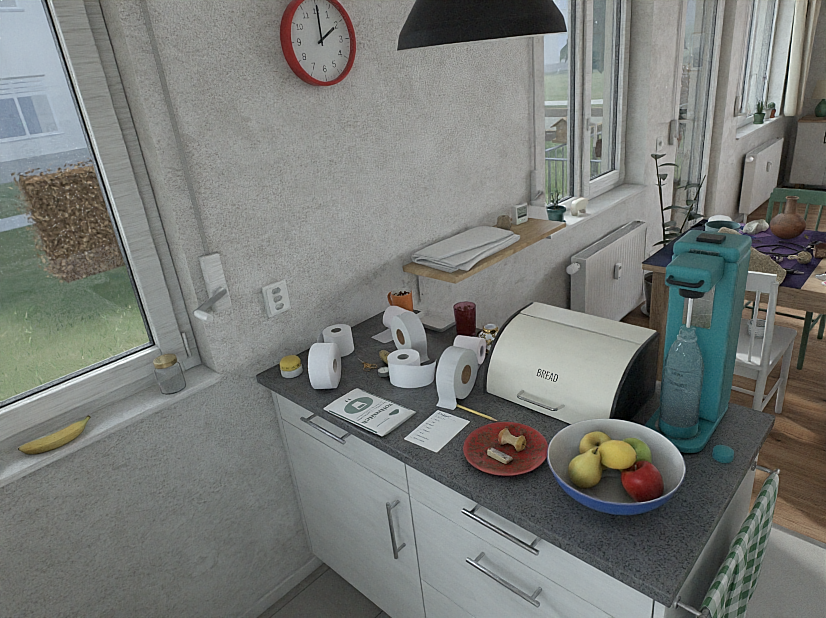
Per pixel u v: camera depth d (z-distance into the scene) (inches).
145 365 64.51
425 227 89.76
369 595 76.19
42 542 57.72
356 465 65.50
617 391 52.55
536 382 58.09
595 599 45.64
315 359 64.63
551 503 46.95
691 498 45.88
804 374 121.50
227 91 61.94
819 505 88.62
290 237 71.82
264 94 65.17
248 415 72.84
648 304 153.37
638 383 55.50
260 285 70.11
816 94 230.85
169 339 65.94
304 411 69.80
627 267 138.43
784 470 96.28
